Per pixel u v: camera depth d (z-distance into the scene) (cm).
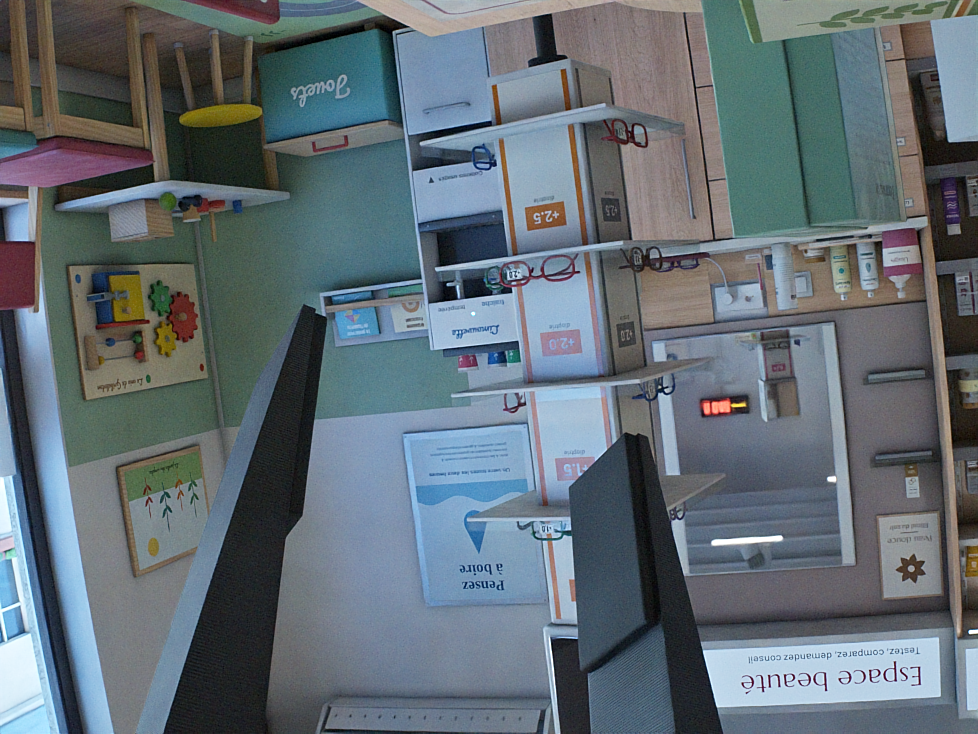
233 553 11.4
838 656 340.3
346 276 404.3
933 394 341.2
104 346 361.6
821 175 48.7
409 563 406.6
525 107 169.5
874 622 346.1
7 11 285.4
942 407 314.8
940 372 313.3
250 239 415.6
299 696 427.2
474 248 369.1
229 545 11.5
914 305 340.7
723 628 364.9
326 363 409.9
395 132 373.1
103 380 359.4
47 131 265.8
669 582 14.6
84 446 349.0
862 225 56.5
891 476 347.5
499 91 171.4
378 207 398.0
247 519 11.8
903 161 294.9
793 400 354.6
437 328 359.6
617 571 15.0
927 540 344.8
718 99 50.8
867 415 348.5
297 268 410.3
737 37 49.9
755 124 50.0
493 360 370.2
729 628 363.9
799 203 49.3
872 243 335.7
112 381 364.0
